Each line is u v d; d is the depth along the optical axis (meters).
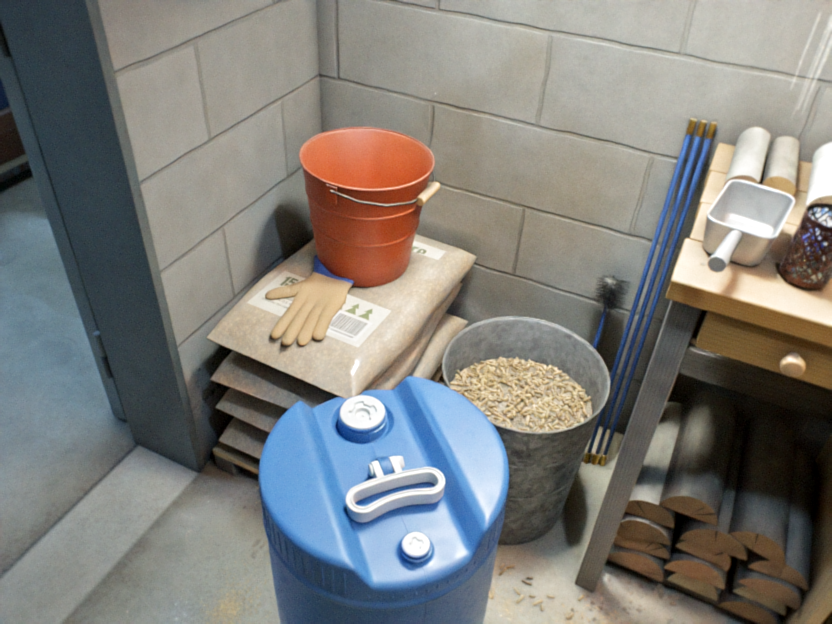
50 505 1.685
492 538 0.963
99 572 1.558
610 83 1.416
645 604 1.549
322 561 0.878
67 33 1.117
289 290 1.542
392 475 0.987
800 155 1.335
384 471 0.996
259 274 1.747
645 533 1.476
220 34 1.355
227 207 1.544
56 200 1.461
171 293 1.462
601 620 1.517
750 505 1.395
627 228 1.577
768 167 1.219
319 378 1.416
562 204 1.615
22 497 1.699
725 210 1.145
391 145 1.610
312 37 1.637
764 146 1.256
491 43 1.479
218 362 1.693
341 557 0.875
